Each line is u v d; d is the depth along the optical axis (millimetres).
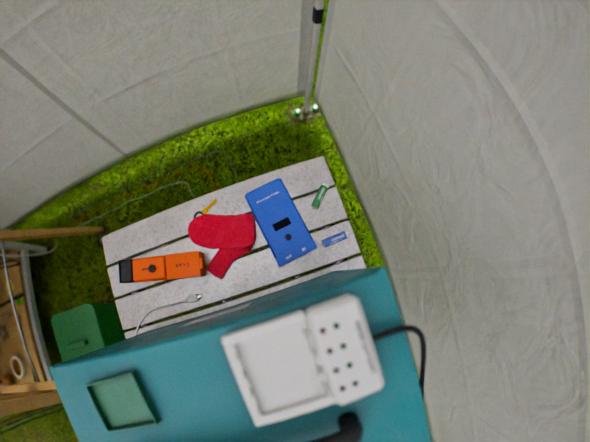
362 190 811
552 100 158
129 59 496
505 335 329
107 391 176
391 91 454
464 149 331
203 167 997
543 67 149
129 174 993
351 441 146
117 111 647
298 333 181
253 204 427
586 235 163
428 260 552
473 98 270
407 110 431
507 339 325
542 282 241
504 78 206
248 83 773
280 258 414
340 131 814
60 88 451
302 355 178
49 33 301
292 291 297
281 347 179
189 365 184
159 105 714
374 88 510
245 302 390
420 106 390
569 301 196
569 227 186
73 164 757
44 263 939
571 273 191
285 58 709
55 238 934
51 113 502
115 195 967
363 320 169
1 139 448
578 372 175
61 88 453
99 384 177
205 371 184
